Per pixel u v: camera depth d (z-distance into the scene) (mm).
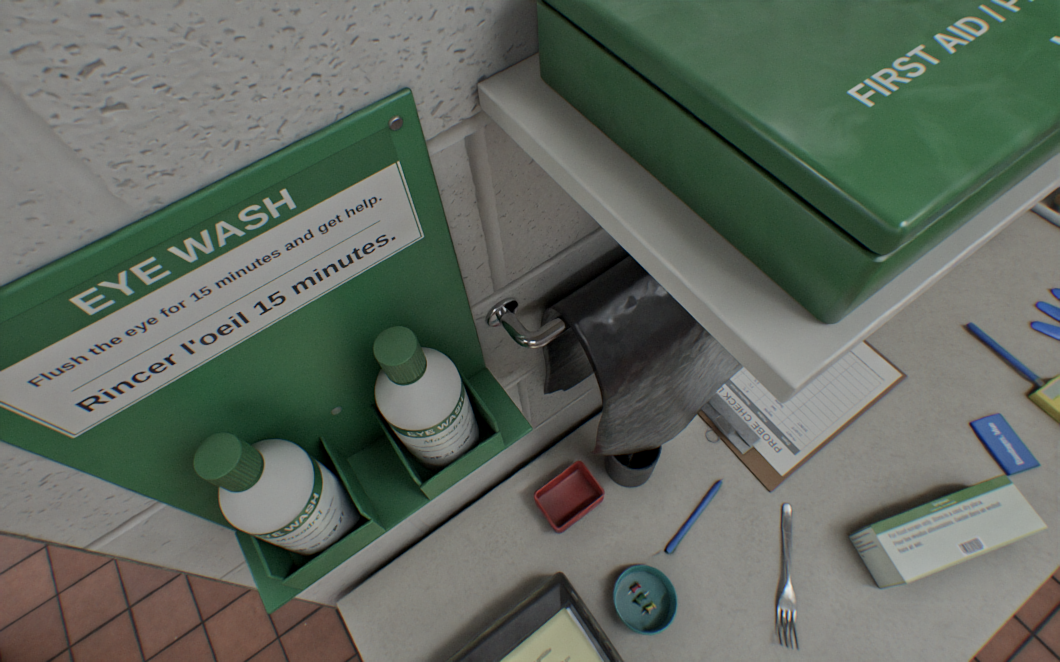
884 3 258
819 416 957
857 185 207
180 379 373
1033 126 216
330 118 312
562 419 939
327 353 444
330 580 828
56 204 262
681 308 586
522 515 913
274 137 301
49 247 273
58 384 321
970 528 794
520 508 919
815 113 226
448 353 555
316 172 323
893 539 793
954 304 1048
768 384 257
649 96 270
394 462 577
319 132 310
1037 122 217
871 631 804
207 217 303
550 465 950
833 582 837
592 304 554
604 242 597
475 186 420
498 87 348
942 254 270
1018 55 235
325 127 312
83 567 1783
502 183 435
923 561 777
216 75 263
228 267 333
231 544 580
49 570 1785
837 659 791
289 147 306
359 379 495
